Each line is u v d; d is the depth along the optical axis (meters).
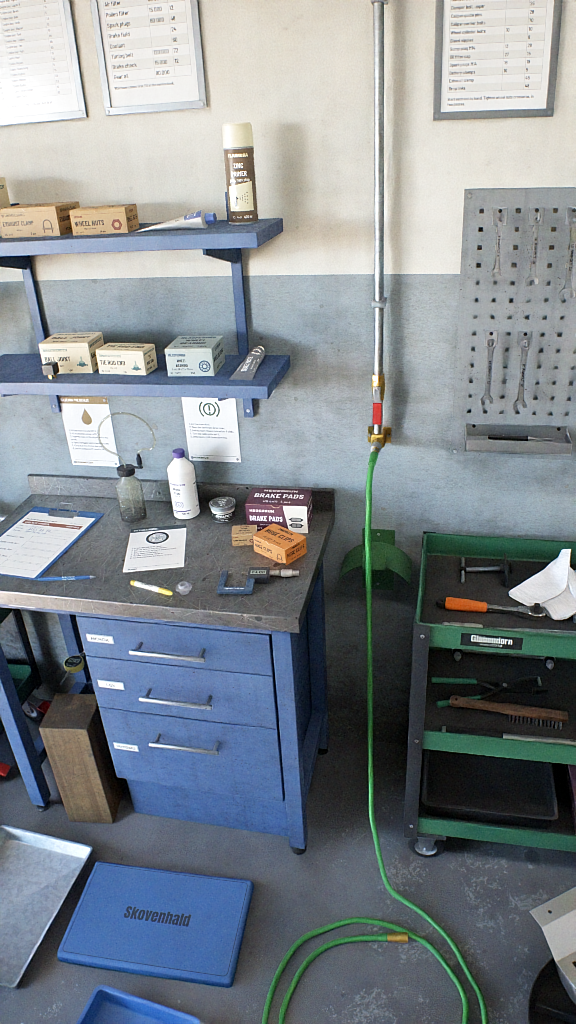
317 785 2.192
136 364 1.649
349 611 2.101
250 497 1.843
